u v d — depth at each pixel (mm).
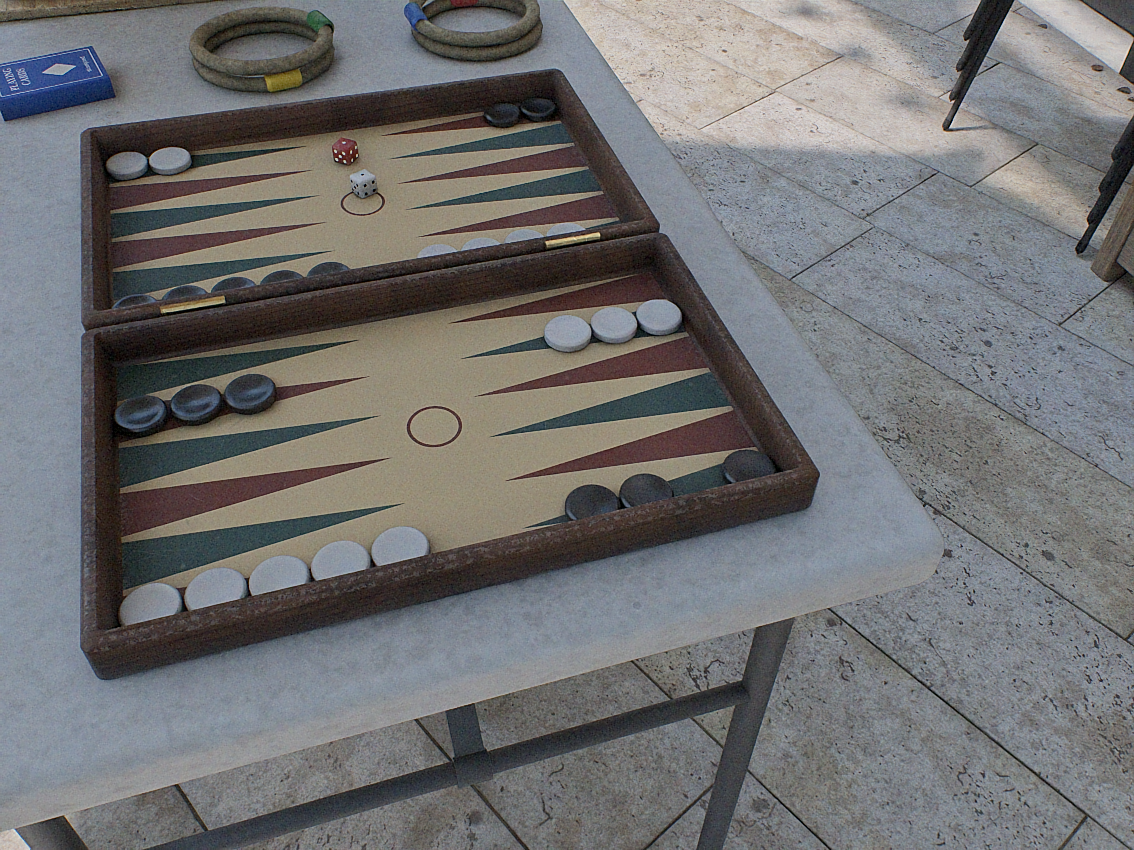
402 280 711
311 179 839
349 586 538
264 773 1276
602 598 572
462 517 602
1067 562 1523
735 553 596
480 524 598
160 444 636
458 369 688
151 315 686
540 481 622
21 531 596
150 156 844
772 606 591
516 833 1231
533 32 1012
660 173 867
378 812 1245
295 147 871
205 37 969
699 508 582
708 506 584
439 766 772
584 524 567
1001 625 1446
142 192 821
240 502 606
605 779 1278
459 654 547
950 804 1267
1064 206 2157
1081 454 1673
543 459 634
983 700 1365
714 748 1309
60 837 658
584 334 703
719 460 637
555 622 561
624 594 574
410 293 716
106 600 533
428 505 607
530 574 577
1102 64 2586
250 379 667
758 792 1271
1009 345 1853
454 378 682
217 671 537
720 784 934
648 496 606
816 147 2299
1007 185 2208
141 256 765
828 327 1877
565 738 788
